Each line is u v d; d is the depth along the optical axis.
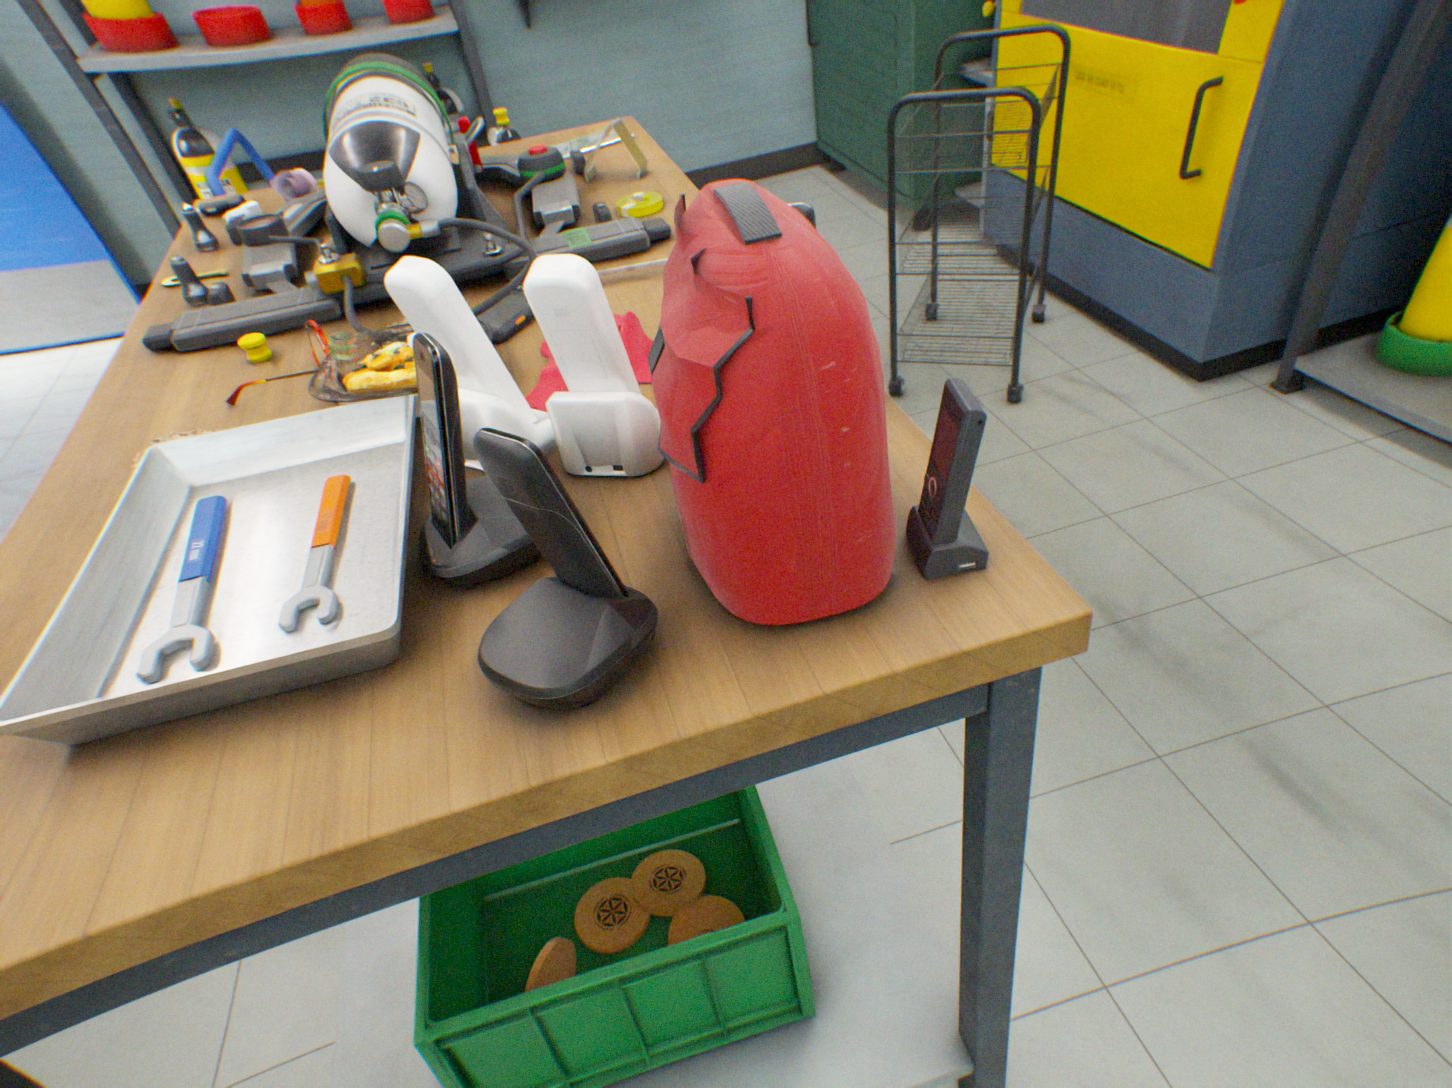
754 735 0.600
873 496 0.594
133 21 3.158
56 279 3.512
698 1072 1.084
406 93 1.333
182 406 1.056
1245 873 1.399
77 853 0.581
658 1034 1.063
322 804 0.581
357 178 1.093
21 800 0.622
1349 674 1.656
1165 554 1.949
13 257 3.452
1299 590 1.823
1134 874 1.415
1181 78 2.182
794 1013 1.105
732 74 3.960
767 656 0.628
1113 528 2.035
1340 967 1.293
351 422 0.911
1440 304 2.081
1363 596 1.792
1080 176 2.607
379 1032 1.175
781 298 0.514
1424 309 2.108
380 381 0.929
